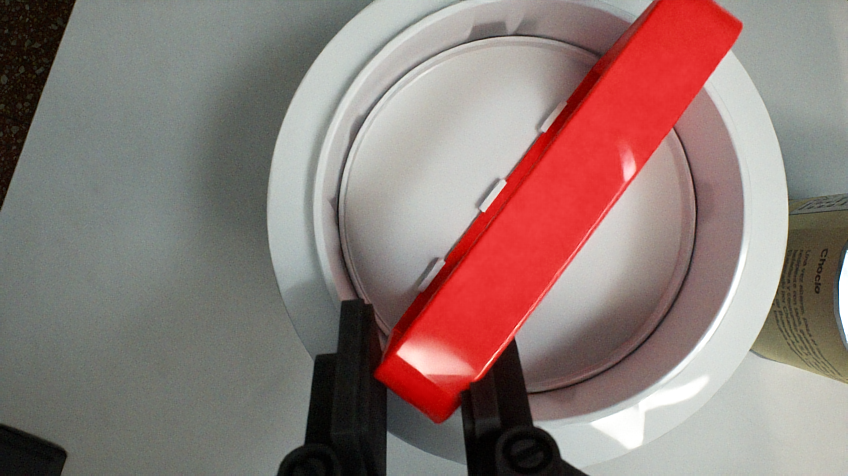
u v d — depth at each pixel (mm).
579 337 209
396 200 210
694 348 172
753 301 179
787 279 233
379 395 152
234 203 299
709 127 182
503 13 185
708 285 185
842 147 298
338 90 182
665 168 210
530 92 211
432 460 295
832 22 299
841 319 201
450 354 131
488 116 211
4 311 299
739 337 179
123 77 301
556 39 205
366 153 211
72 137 301
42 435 297
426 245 210
